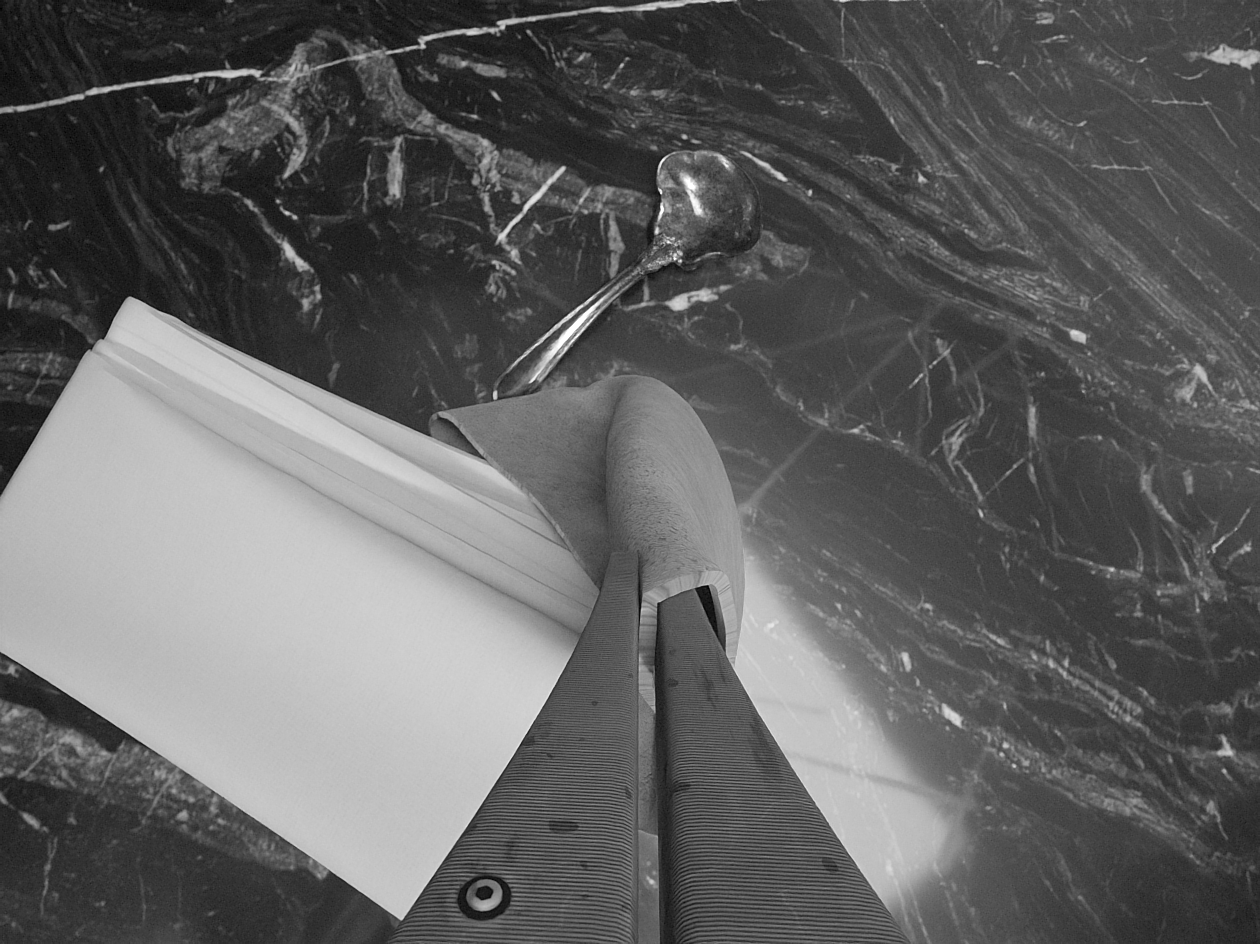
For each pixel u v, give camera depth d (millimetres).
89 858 301
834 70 367
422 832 242
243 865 302
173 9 362
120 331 308
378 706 256
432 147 354
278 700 262
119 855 301
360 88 358
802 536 329
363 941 299
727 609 130
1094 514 335
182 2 363
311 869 302
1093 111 367
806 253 351
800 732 316
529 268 346
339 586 261
